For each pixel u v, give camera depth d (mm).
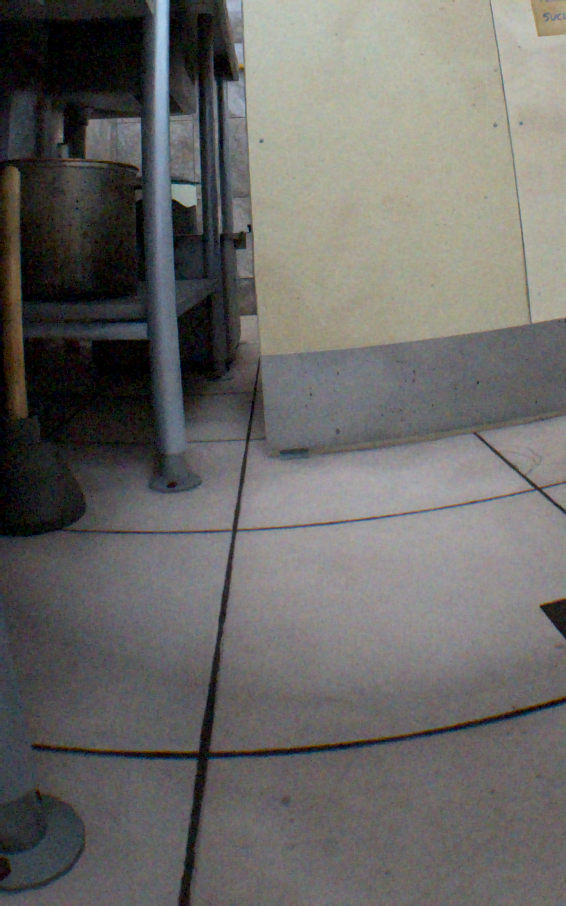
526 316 853
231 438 864
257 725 255
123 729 243
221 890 135
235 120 2805
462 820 173
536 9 994
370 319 835
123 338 718
